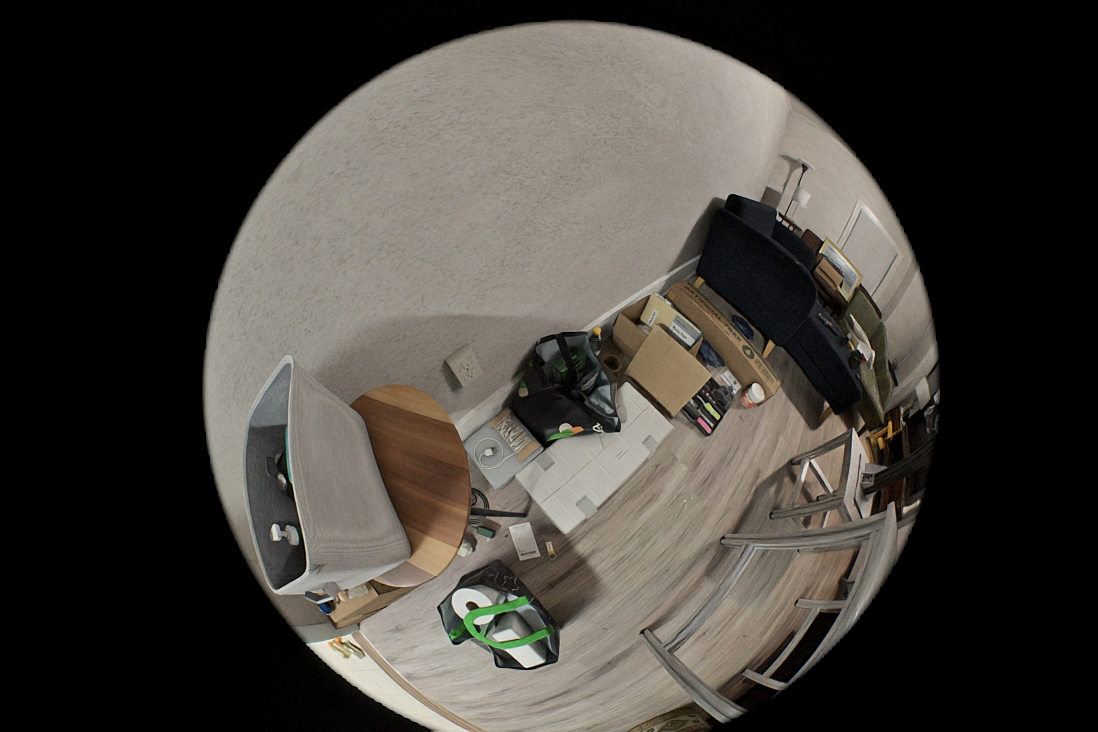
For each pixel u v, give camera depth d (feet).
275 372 0.457
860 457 1.363
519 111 0.630
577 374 3.210
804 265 4.712
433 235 1.015
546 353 2.909
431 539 0.856
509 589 1.846
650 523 2.597
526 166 1.025
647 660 1.514
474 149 0.729
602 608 2.029
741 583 2.025
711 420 3.284
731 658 1.197
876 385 2.563
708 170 2.174
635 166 1.516
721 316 3.779
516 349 2.499
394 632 1.332
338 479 0.574
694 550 2.387
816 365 3.070
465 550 2.172
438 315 1.469
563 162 1.143
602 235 2.086
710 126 1.291
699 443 3.123
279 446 0.589
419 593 1.858
